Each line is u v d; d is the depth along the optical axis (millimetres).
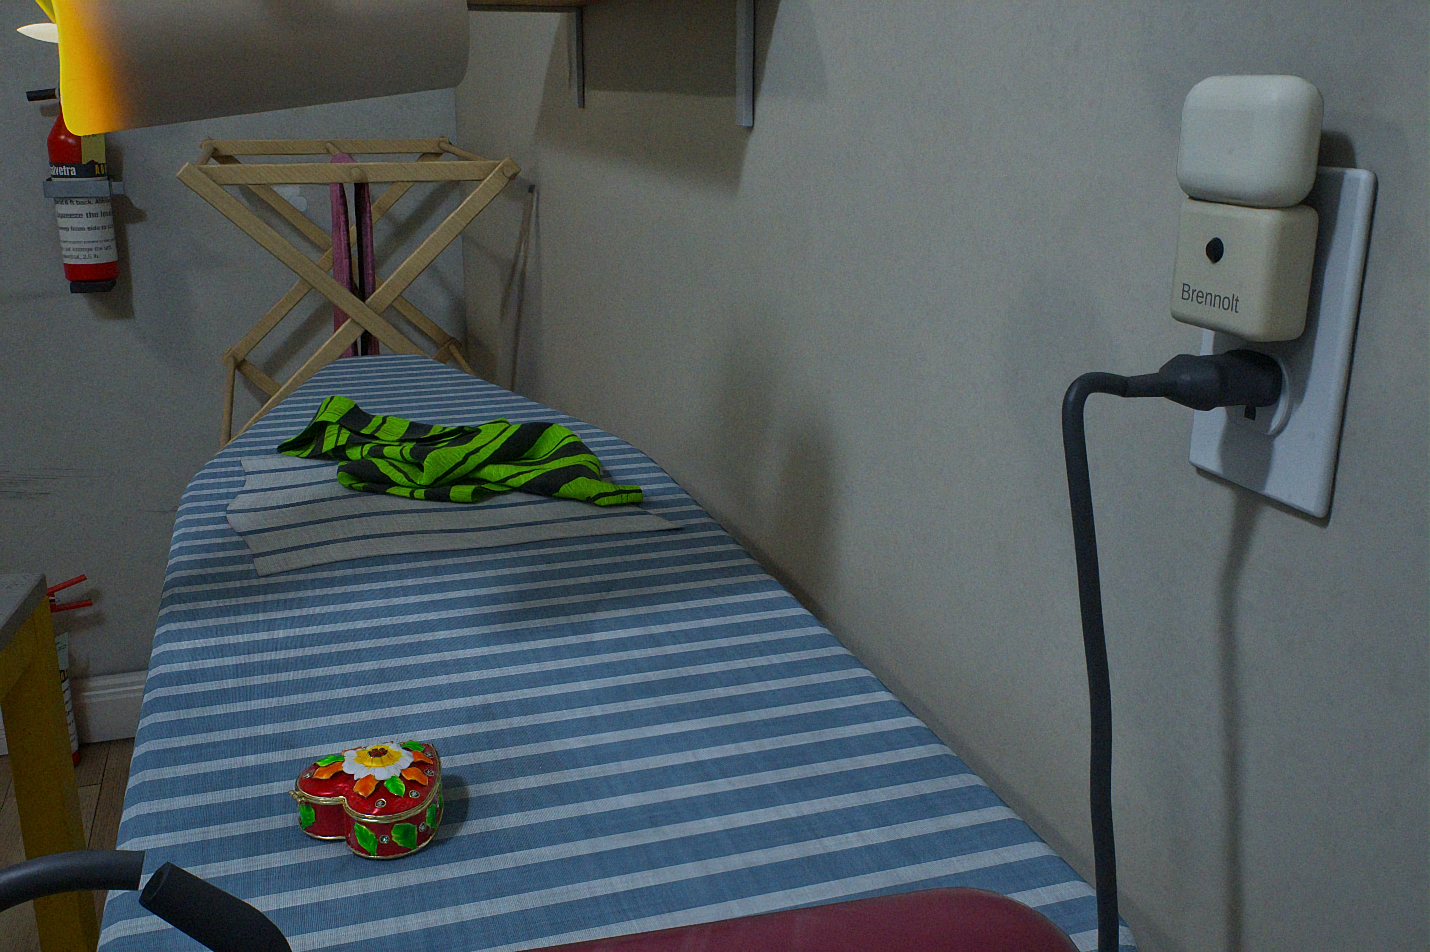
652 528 941
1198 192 446
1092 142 554
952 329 683
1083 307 570
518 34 1731
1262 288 425
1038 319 605
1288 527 464
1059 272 585
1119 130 536
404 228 2379
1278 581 471
